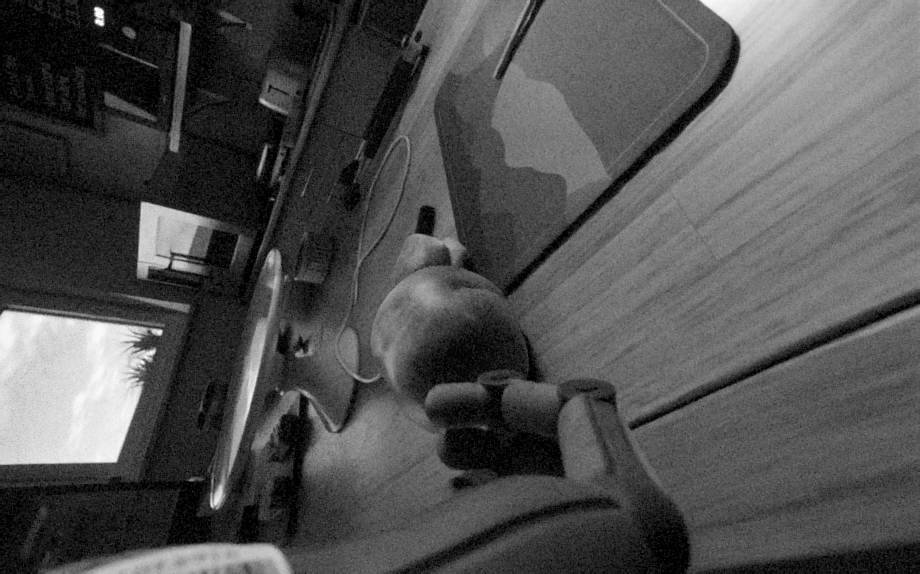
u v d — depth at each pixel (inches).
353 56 65.69
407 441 13.73
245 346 23.60
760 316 5.77
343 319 23.38
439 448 4.43
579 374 8.24
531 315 9.86
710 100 7.14
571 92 10.24
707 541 5.73
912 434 4.41
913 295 4.63
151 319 97.18
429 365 7.83
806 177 5.68
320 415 20.04
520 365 8.48
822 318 5.20
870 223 5.03
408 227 17.97
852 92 5.49
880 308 4.81
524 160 11.33
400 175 20.46
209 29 74.15
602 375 7.77
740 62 6.84
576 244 9.11
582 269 8.80
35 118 89.68
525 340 9.85
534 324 9.70
